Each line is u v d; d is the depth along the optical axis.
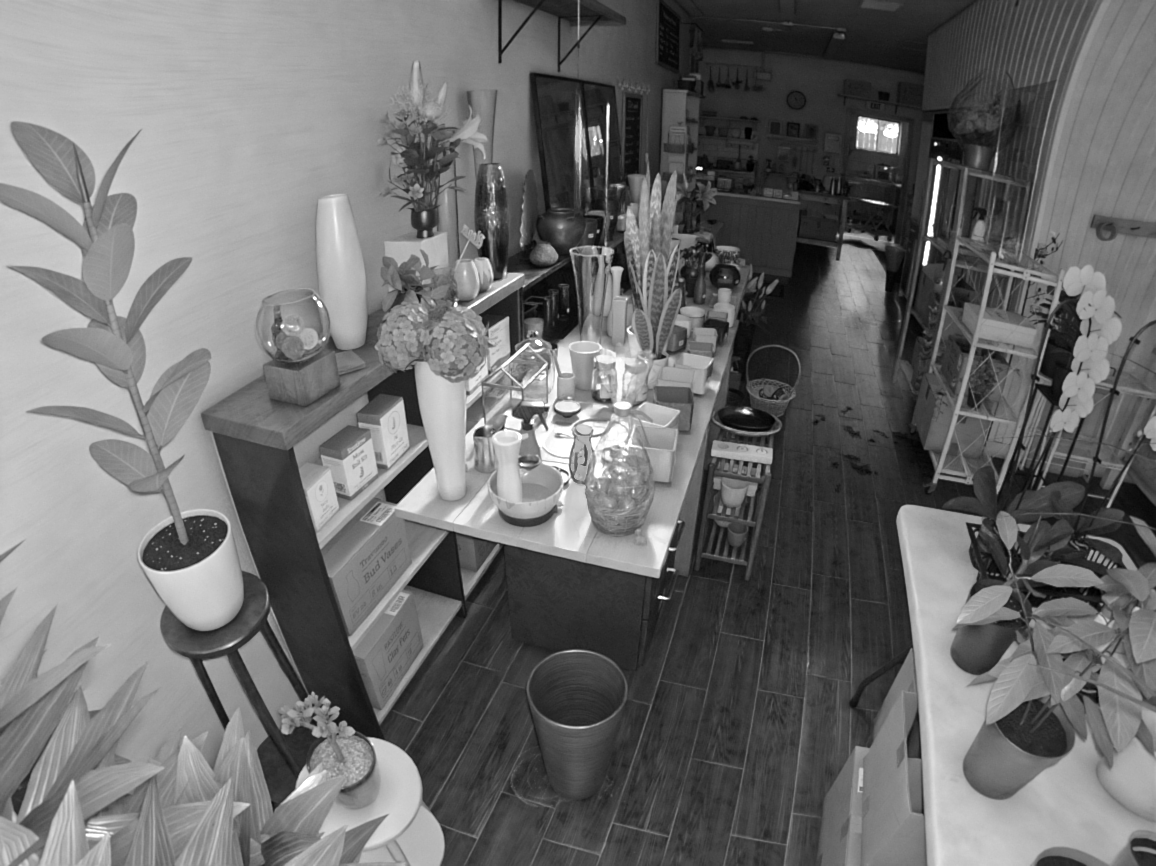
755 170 9.020
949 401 2.792
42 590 0.888
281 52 1.207
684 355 2.221
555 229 2.613
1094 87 2.212
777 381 4.121
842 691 1.901
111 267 0.729
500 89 2.308
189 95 1.008
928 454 3.281
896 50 6.178
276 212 1.360
